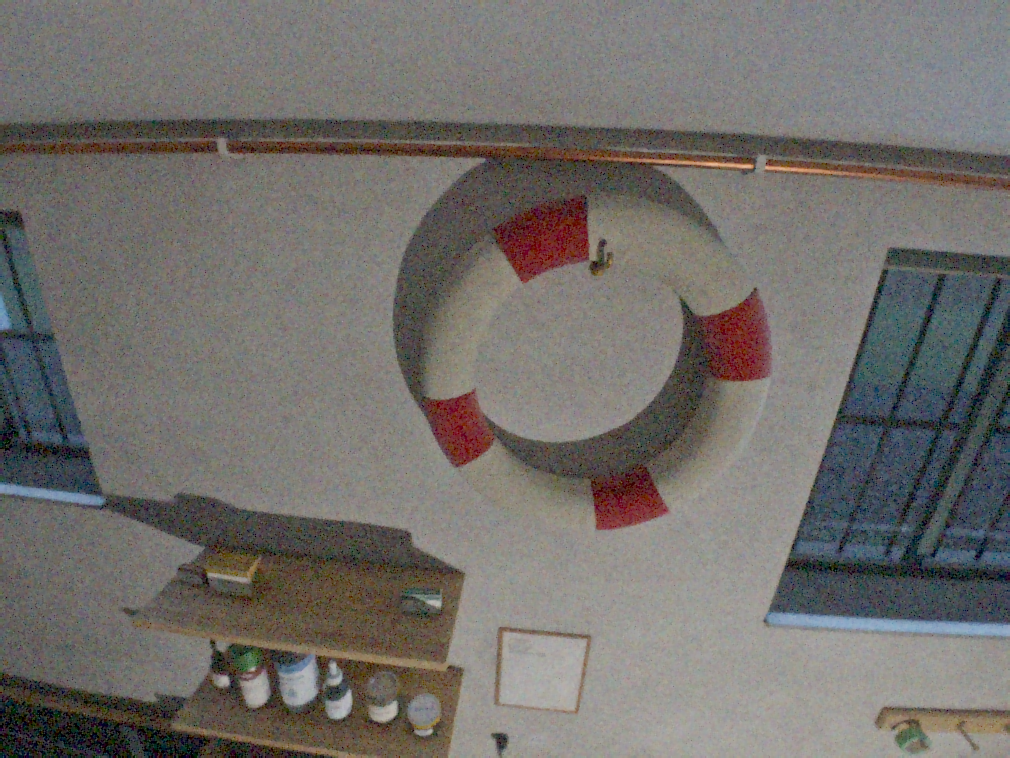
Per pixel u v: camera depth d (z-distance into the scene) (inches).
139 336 32.08
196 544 38.68
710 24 12.33
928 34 11.56
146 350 32.43
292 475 35.13
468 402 28.00
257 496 36.18
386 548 36.86
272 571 35.87
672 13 11.88
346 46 15.21
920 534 40.19
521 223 23.96
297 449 34.24
